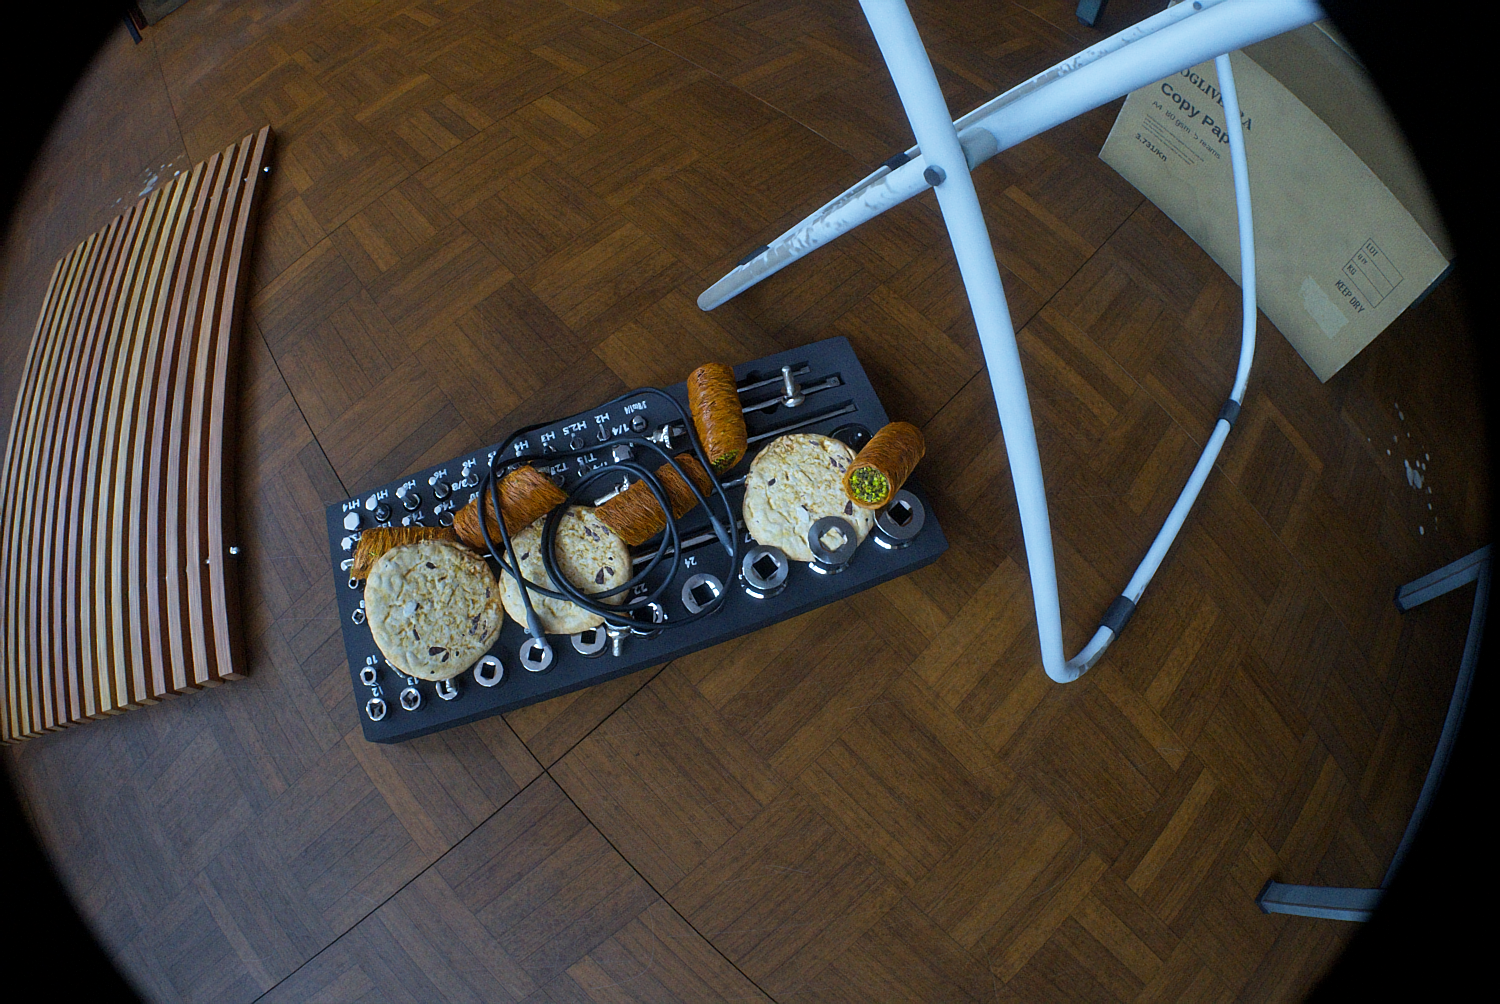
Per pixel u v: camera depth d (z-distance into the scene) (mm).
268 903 405
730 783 462
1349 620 491
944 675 490
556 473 497
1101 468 553
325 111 769
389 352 597
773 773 465
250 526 531
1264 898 386
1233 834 424
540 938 415
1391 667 467
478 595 450
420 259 641
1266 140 490
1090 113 759
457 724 466
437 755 465
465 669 437
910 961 407
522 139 709
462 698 448
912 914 422
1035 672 489
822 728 477
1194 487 526
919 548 490
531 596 455
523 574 464
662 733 476
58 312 627
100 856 394
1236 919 392
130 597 476
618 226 650
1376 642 479
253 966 379
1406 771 419
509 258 637
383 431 566
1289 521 533
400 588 420
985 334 269
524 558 469
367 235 659
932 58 786
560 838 445
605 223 652
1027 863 432
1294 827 418
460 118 734
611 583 460
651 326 603
